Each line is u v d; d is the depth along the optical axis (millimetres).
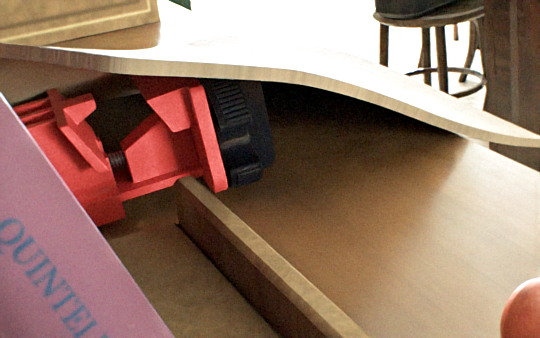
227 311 249
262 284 243
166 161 343
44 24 607
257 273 244
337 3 4887
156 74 237
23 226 141
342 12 4689
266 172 367
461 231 301
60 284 146
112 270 152
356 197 335
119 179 349
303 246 305
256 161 339
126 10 625
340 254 297
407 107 338
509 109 2397
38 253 143
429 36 2860
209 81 335
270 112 433
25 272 143
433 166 352
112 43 595
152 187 339
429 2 2556
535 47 2260
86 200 331
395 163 360
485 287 268
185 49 327
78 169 324
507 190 325
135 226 335
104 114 460
